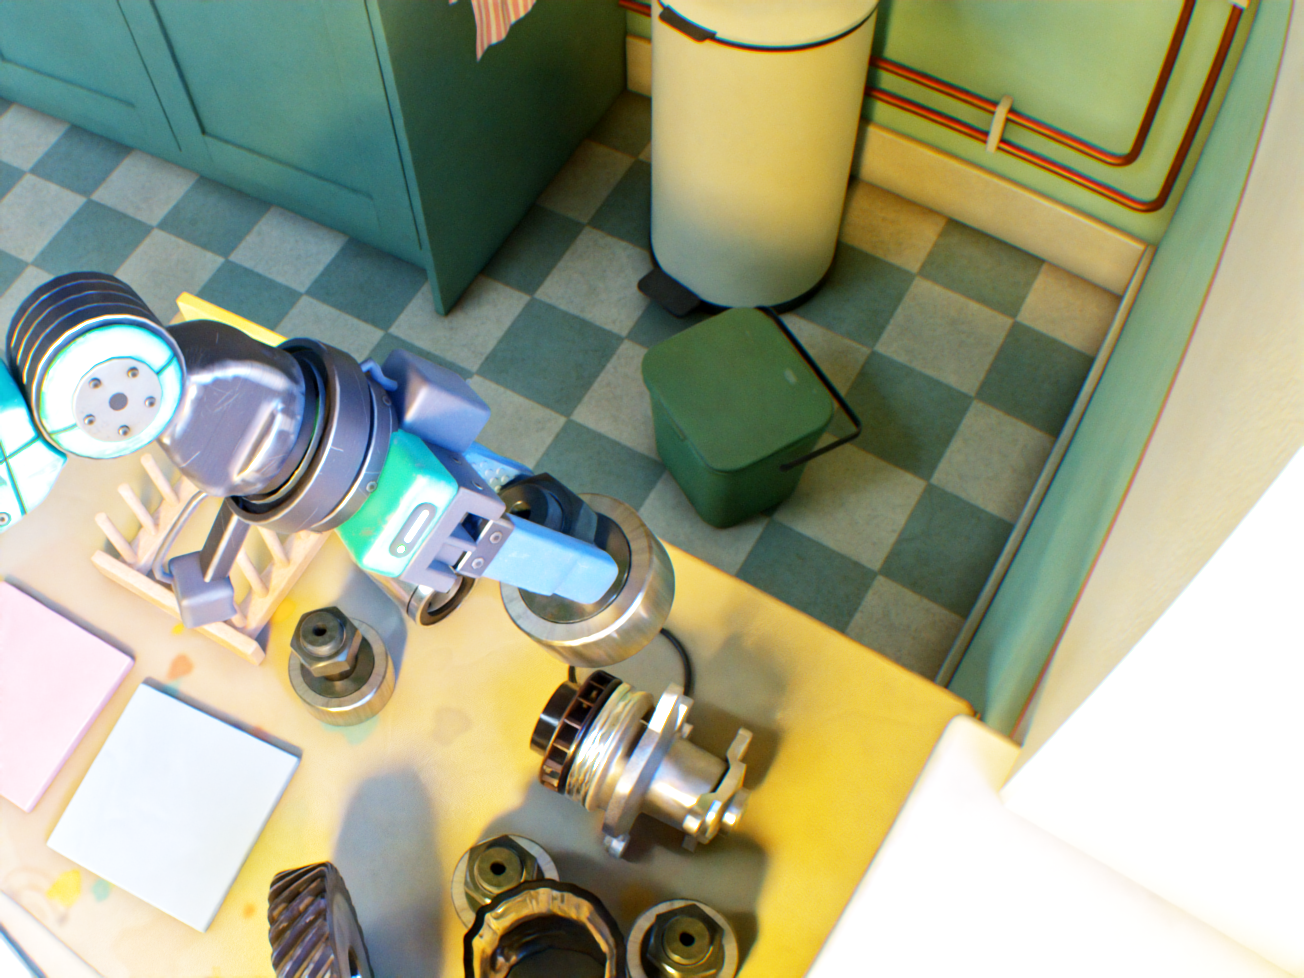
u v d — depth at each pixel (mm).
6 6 1925
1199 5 1285
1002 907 452
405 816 759
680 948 622
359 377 364
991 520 1678
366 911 741
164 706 804
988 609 1504
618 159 2033
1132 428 704
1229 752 336
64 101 2088
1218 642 300
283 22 1557
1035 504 1549
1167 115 1462
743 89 1459
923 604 1651
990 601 1513
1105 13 1398
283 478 364
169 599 820
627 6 1898
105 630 845
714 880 711
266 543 794
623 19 1951
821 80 1438
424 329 1967
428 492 363
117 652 826
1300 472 237
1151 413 625
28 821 802
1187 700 330
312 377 371
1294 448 241
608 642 468
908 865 465
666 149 1661
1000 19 1520
